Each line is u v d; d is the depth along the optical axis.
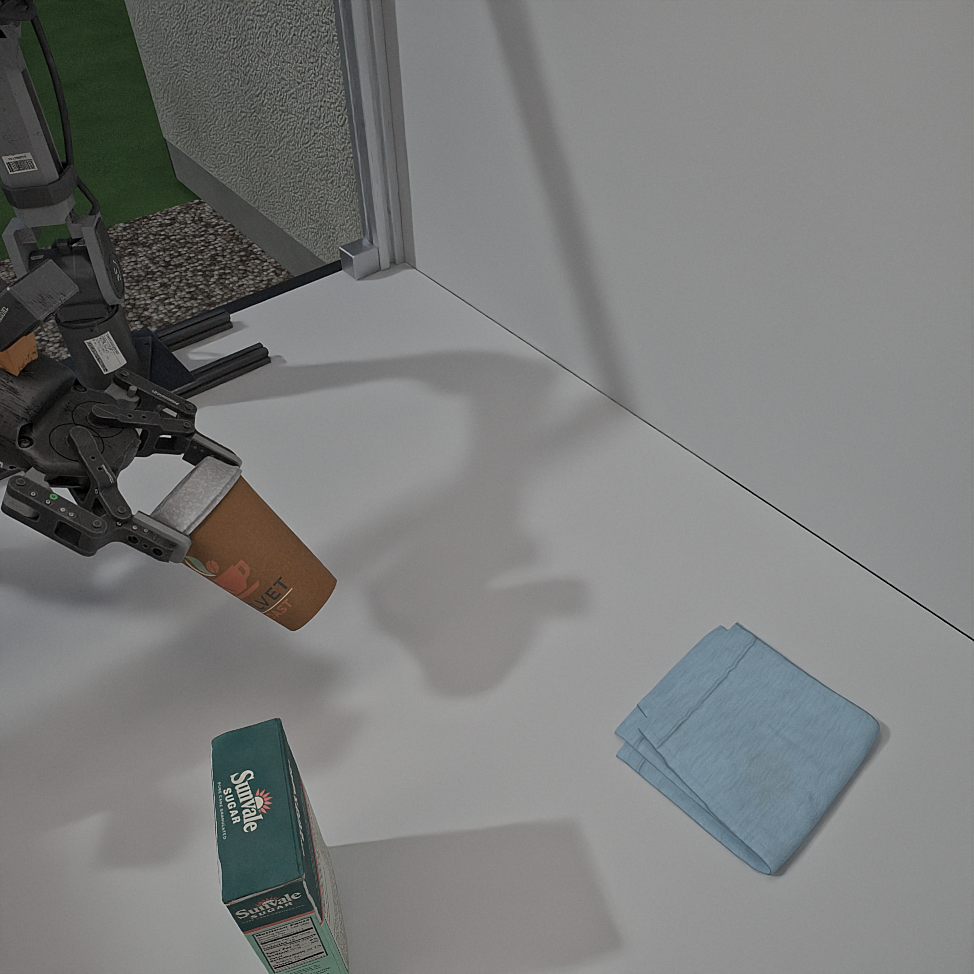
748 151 0.641
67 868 0.563
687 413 0.833
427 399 0.922
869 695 0.651
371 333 1.015
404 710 0.646
